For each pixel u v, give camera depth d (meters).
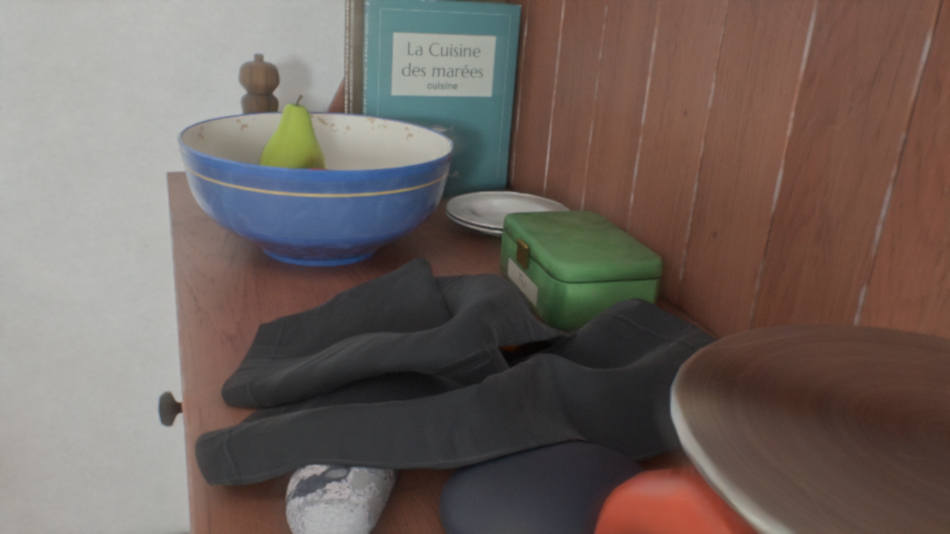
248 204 0.709
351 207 0.712
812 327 0.253
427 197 0.766
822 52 0.575
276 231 0.719
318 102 1.158
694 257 0.726
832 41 0.566
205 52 1.087
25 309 1.124
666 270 0.768
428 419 0.439
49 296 1.129
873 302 0.545
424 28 0.963
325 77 1.149
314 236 0.722
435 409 0.441
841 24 0.558
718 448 0.185
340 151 0.931
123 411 1.220
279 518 0.444
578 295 0.677
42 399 1.174
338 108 1.086
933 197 0.499
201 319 0.665
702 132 0.705
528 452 0.443
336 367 0.516
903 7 0.512
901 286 0.524
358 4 0.975
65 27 1.025
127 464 1.251
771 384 0.216
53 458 1.209
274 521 0.441
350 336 0.616
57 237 1.106
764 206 0.638
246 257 0.801
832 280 0.577
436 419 0.440
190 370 0.587
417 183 0.741
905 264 0.521
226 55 1.097
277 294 0.722
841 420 0.201
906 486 0.177
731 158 0.671
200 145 0.826
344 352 0.526
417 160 0.893
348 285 0.753
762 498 0.169
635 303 0.575
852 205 0.557
